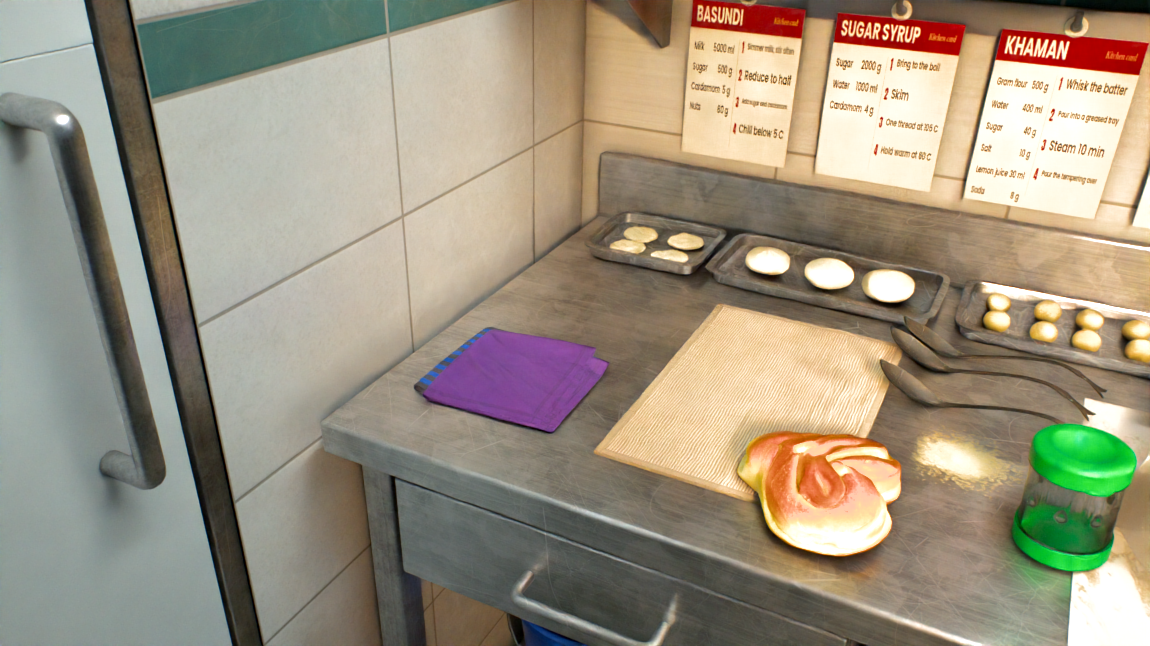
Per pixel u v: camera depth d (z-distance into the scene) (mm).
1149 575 760
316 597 1082
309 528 1038
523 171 1278
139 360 705
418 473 902
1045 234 1154
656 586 826
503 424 939
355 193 969
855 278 1244
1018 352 1083
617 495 843
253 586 975
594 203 1458
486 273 1255
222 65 775
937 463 891
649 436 917
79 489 757
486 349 1049
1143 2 1024
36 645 756
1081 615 720
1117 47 1040
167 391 815
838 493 768
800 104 1244
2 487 694
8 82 626
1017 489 859
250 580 968
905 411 971
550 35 1254
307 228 916
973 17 1099
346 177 950
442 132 1083
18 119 614
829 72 1193
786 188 1281
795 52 1202
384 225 1026
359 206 980
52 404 715
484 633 1539
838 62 1183
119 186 722
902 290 1158
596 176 1435
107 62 683
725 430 928
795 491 783
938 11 1113
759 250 1247
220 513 906
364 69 934
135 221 749
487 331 1093
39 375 699
